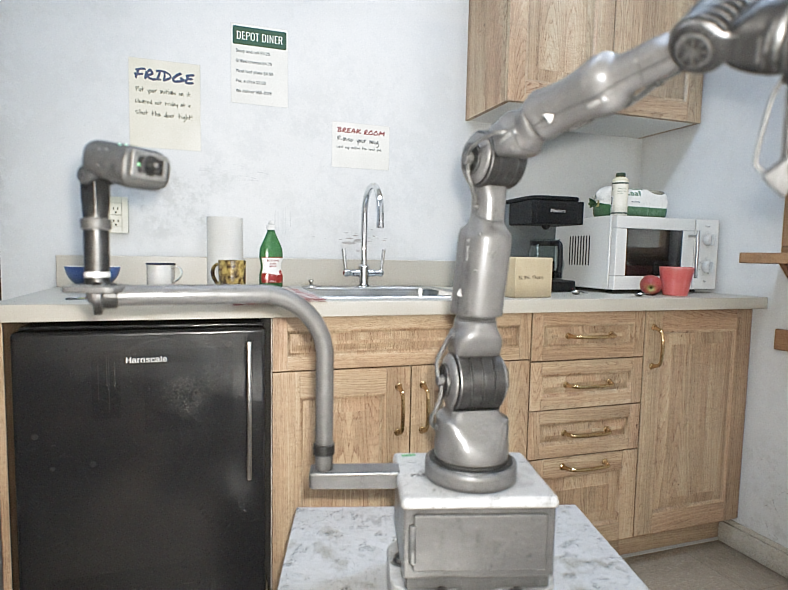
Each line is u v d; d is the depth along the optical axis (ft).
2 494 4.073
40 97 5.532
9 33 5.405
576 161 7.574
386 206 6.769
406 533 2.357
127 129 5.802
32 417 4.029
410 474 2.592
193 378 4.362
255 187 6.260
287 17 6.216
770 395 6.128
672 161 7.383
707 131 6.867
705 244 6.592
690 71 1.522
